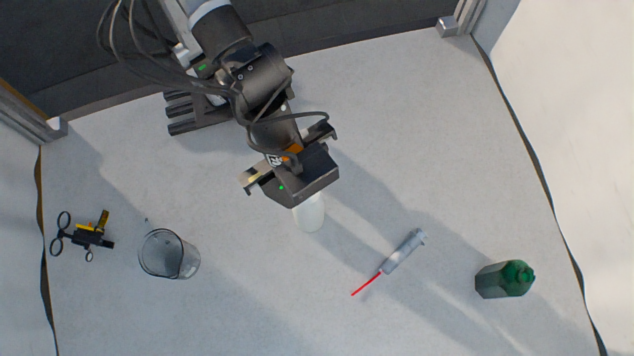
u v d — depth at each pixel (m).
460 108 0.830
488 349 0.676
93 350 0.678
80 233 0.694
